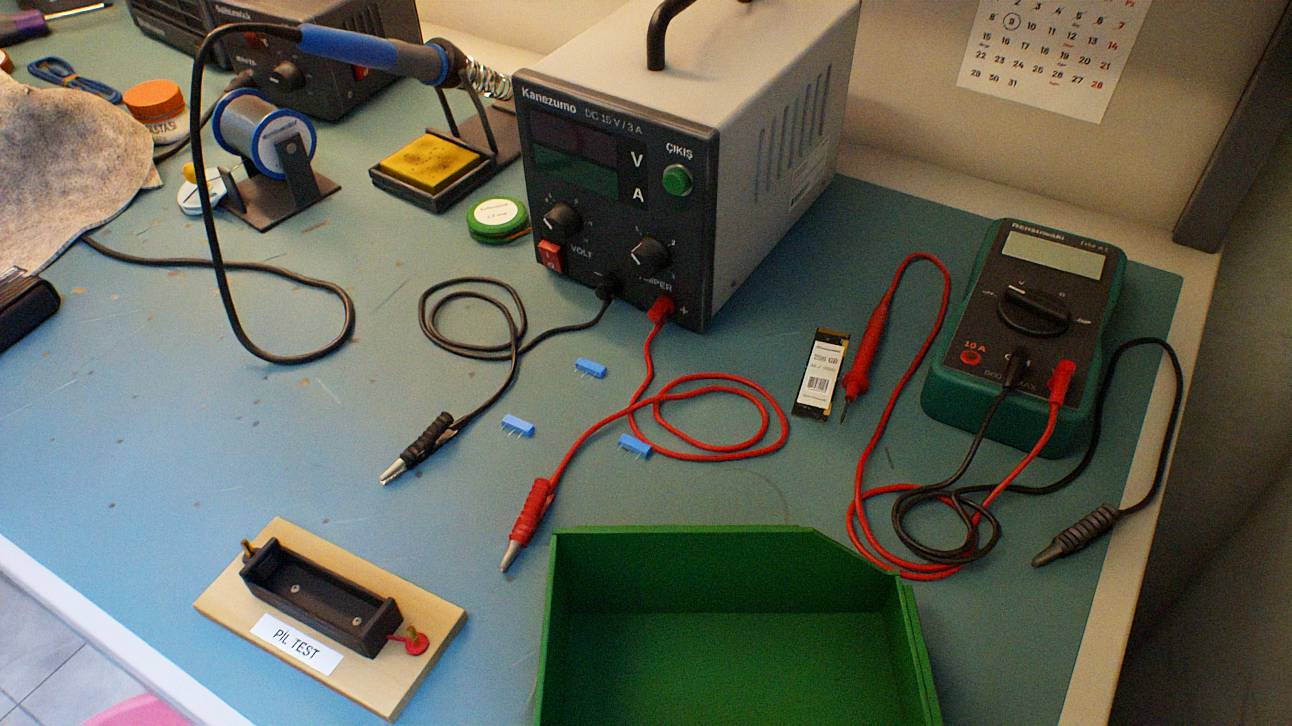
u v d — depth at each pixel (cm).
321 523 48.4
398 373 56.3
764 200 57.7
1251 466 78.1
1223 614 75.7
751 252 59.4
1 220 66.9
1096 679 41.5
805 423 52.6
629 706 40.4
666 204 51.6
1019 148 67.1
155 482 50.6
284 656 41.9
